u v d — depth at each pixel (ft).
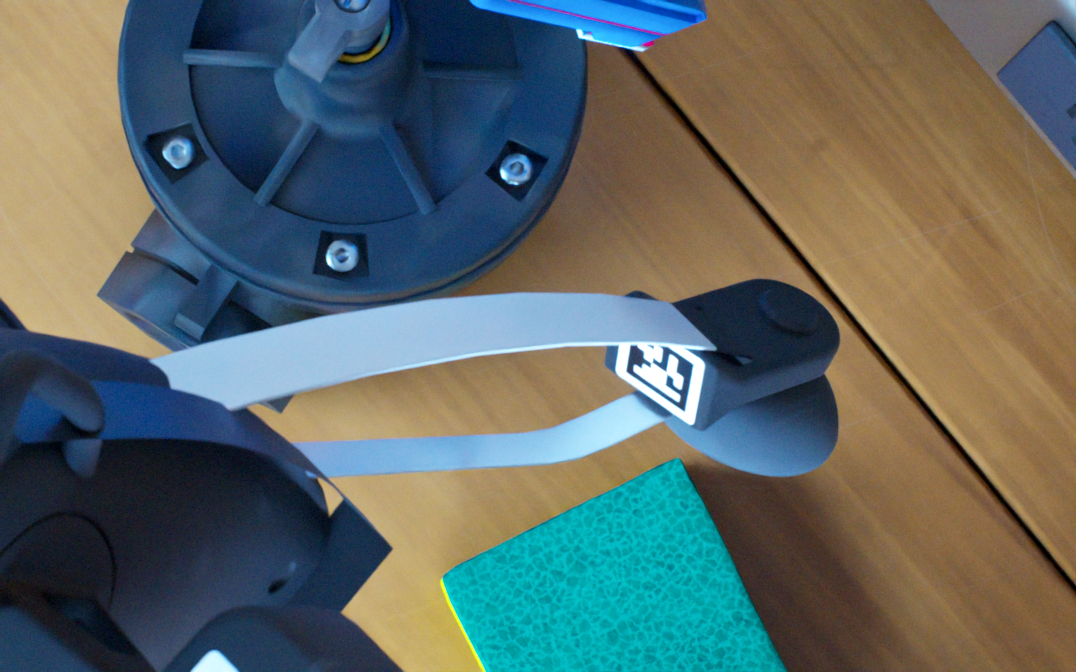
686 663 1.975
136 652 1.255
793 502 2.072
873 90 2.115
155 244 1.959
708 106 2.106
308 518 1.451
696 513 1.989
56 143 2.073
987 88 2.120
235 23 1.879
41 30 2.084
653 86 2.107
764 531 2.068
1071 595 2.076
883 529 2.073
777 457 1.739
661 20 1.768
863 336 2.094
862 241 2.100
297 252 1.858
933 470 2.081
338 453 1.504
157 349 2.059
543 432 1.663
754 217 2.097
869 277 2.096
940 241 2.103
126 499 1.280
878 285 2.096
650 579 1.980
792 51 2.115
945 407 2.087
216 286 1.902
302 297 1.889
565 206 2.090
